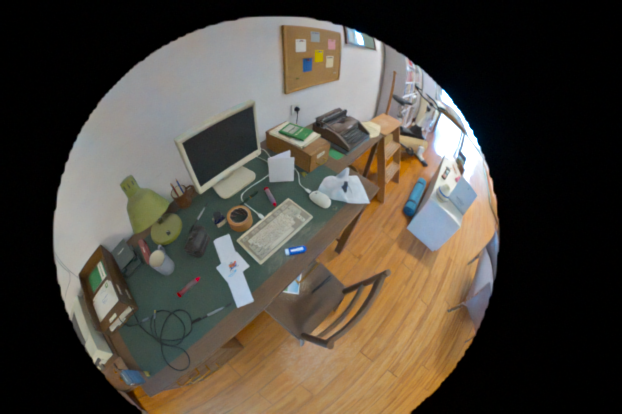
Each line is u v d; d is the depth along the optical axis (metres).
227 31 0.480
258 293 0.768
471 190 1.011
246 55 0.689
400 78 1.433
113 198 0.720
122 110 0.489
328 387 1.150
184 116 0.750
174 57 0.463
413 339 1.249
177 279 0.798
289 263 0.821
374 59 1.269
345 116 1.328
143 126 0.631
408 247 1.639
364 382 1.137
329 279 1.058
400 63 1.189
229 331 0.700
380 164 1.602
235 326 0.709
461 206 1.200
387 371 1.153
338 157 1.210
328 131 1.216
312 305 1.021
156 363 0.619
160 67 0.461
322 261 1.618
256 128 0.880
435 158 2.286
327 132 1.228
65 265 0.564
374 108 2.045
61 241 0.496
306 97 1.200
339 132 1.194
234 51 0.630
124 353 0.618
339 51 0.971
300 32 0.675
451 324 1.232
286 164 0.929
